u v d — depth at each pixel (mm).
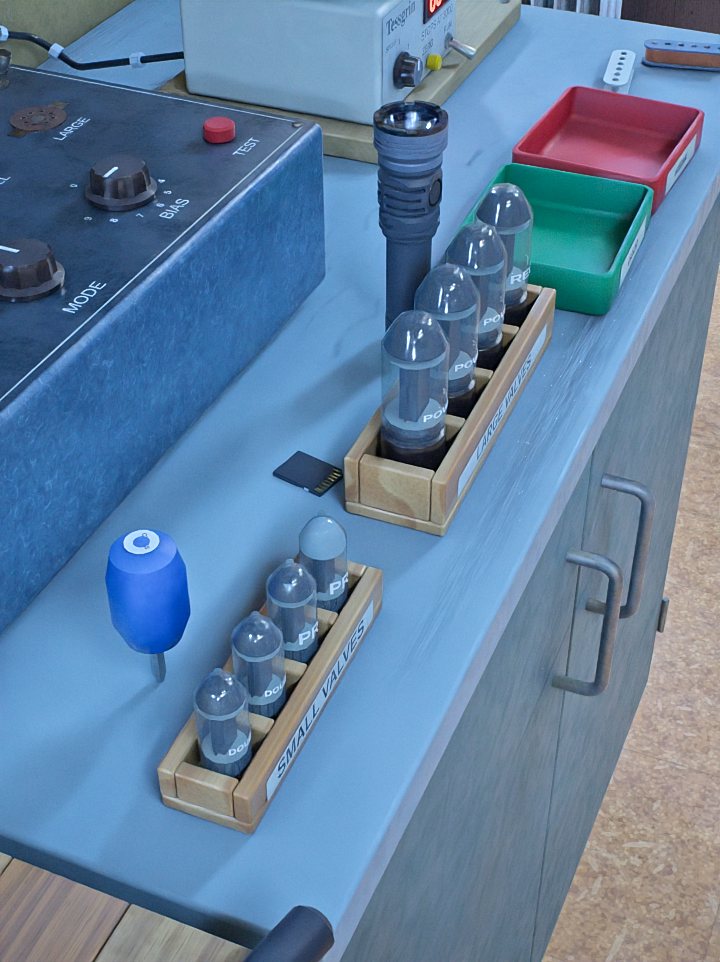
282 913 557
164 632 613
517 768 979
